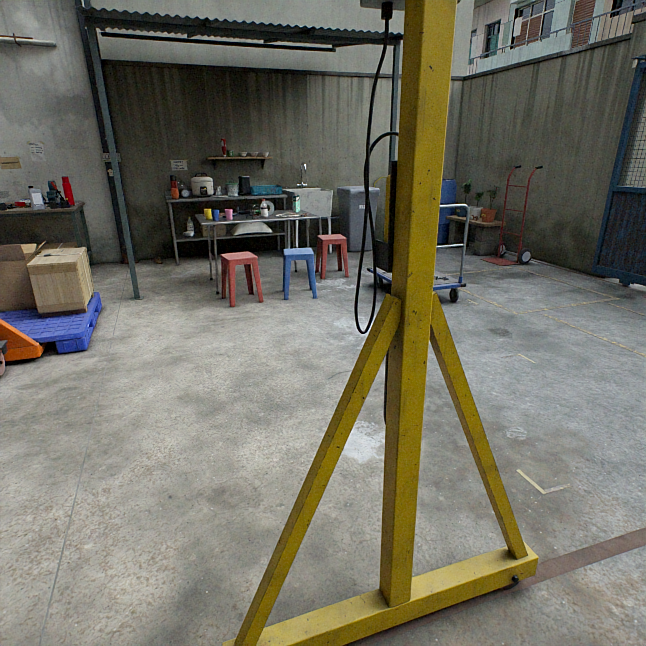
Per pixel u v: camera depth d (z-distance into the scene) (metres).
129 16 3.963
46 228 5.682
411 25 0.839
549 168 5.548
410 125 0.882
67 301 3.577
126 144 5.664
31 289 3.755
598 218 4.994
